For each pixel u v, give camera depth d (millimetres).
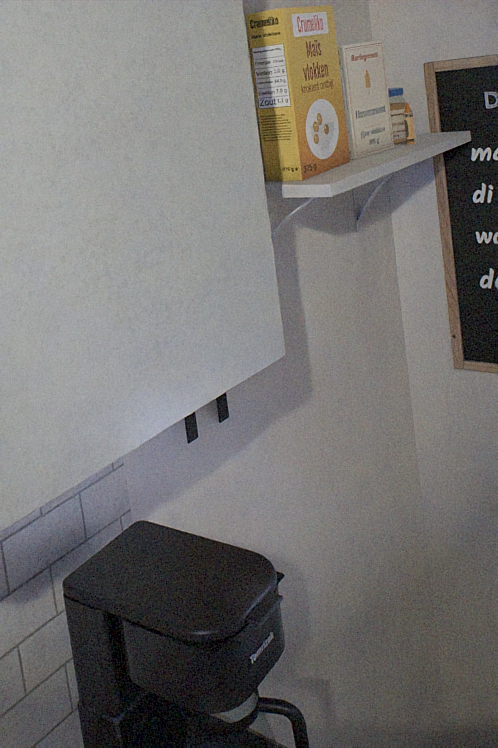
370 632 1866
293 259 1683
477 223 1840
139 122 855
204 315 923
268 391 1607
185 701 988
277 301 1026
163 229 877
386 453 1943
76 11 796
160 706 1140
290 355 1666
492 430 1917
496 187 1799
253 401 1571
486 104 1783
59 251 772
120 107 836
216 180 945
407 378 2031
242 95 985
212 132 942
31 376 744
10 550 1141
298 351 1687
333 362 1784
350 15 1878
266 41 1417
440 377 1980
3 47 732
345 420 1813
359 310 1871
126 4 846
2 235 725
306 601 1683
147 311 856
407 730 1981
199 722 1035
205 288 925
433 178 1908
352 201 1861
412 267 1979
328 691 1733
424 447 2039
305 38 1446
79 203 792
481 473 1953
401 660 1969
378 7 1925
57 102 775
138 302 847
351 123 1568
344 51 1556
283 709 1039
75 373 782
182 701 992
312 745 1684
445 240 1887
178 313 891
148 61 868
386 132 1646
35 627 1169
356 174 1410
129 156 843
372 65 1615
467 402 1946
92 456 795
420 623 2045
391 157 1541
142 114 859
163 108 883
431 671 2081
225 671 971
